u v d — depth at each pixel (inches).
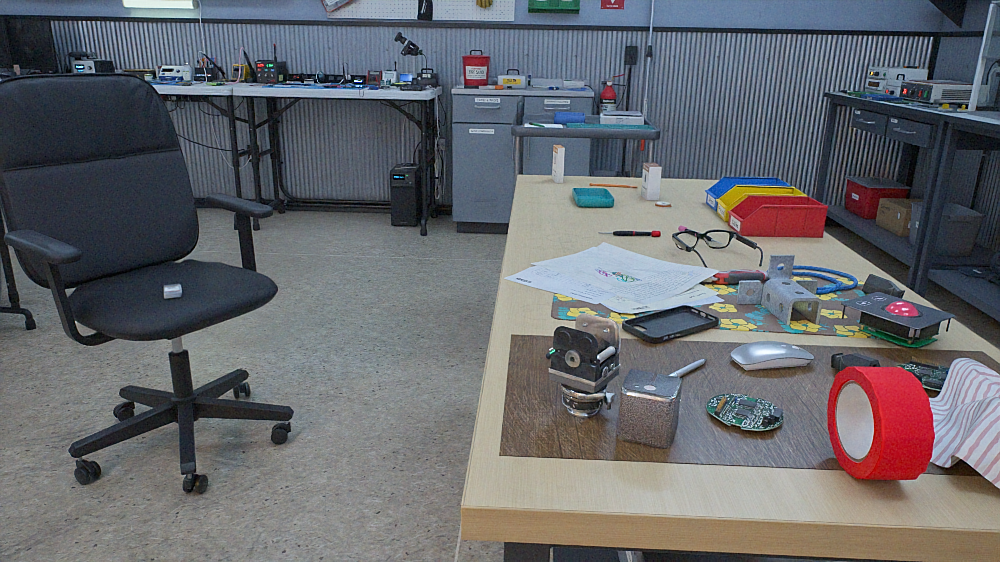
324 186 200.30
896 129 145.02
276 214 197.89
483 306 132.87
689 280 51.99
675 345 42.03
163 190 86.84
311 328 121.38
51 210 76.57
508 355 40.38
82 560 67.18
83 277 79.95
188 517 73.43
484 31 185.63
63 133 77.61
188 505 75.30
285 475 80.74
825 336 43.86
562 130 104.09
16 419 91.26
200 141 198.13
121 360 108.21
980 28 164.83
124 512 74.01
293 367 107.01
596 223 69.95
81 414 92.75
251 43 189.48
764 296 48.28
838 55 183.17
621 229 67.90
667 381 32.00
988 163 158.92
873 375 28.48
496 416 33.83
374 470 82.00
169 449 85.34
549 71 187.87
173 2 185.29
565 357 32.64
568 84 178.98
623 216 72.95
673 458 30.61
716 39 183.57
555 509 27.22
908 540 26.74
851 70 184.14
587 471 29.65
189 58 191.27
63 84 78.41
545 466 29.94
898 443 27.14
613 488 28.55
